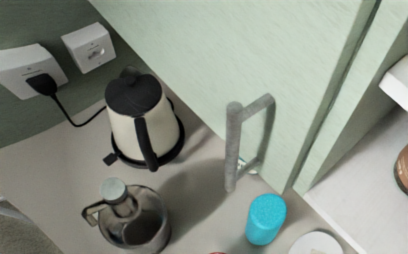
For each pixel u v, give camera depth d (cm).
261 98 28.2
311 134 30.0
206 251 81.7
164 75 42.7
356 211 42.0
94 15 72.1
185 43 33.4
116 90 71.4
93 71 82.6
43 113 79.0
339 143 33.0
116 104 70.1
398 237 42.0
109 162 80.6
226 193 90.0
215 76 33.4
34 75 66.3
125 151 81.8
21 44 65.5
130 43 44.5
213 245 82.8
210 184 89.9
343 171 44.2
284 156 34.3
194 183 88.7
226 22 26.5
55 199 76.1
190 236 82.2
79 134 85.0
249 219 74.9
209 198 88.0
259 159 39.0
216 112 38.8
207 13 27.5
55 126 84.0
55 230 73.2
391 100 42.3
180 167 89.7
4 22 61.9
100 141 86.1
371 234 41.1
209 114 40.6
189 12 29.3
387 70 24.9
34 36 65.8
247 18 24.5
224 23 26.8
